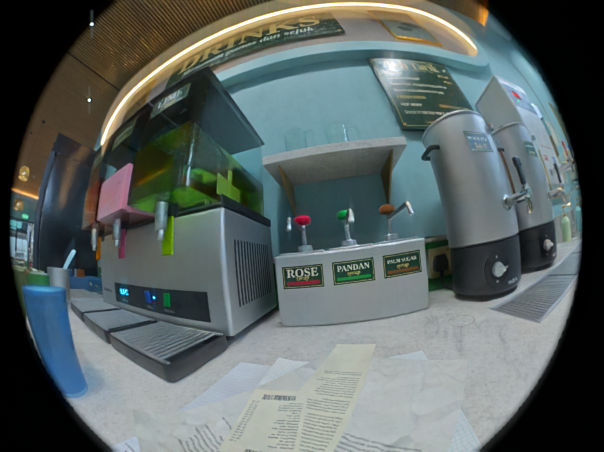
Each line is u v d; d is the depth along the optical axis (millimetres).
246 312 374
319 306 407
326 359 238
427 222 539
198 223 353
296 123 692
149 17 727
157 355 176
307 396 153
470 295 292
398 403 110
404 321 324
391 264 386
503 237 236
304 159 481
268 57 730
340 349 266
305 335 351
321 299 408
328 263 417
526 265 251
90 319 219
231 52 861
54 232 522
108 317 270
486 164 262
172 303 342
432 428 60
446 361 146
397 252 388
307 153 465
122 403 78
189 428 86
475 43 481
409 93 587
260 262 490
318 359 242
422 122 561
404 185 573
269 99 743
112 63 1023
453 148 320
